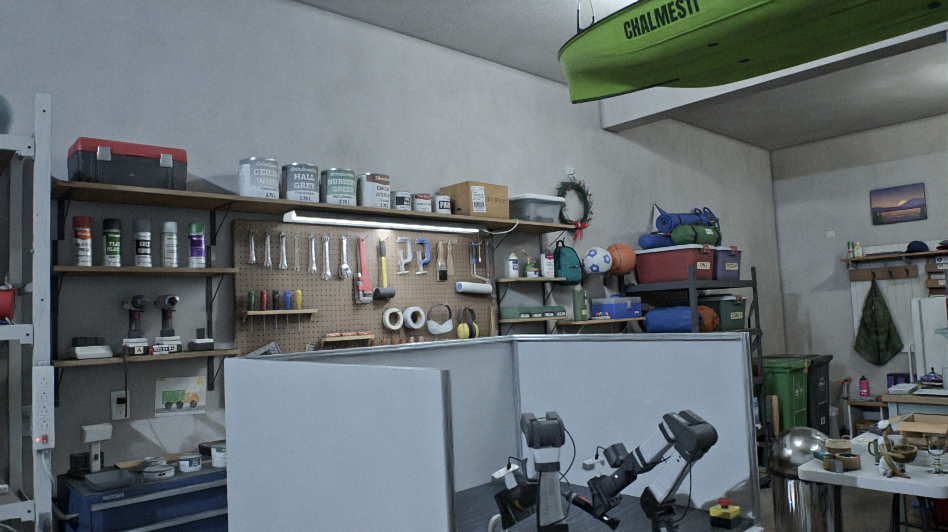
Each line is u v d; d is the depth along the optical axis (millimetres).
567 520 2156
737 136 6386
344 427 1469
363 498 1407
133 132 2701
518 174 4281
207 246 2866
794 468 3337
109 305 2583
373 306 3377
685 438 1710
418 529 1261
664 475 1799
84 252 2395
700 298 5006
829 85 4941
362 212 3164
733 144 6461
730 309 4912
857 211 6379
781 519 3413
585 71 2287
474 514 2270
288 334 3045
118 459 2553
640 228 5194
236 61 3036
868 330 6153
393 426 1328
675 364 2281
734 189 6384
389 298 3448
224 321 2892
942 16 1727
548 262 4216
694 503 2215
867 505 4405
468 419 2646
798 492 3334
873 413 6208
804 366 5500
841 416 6452
